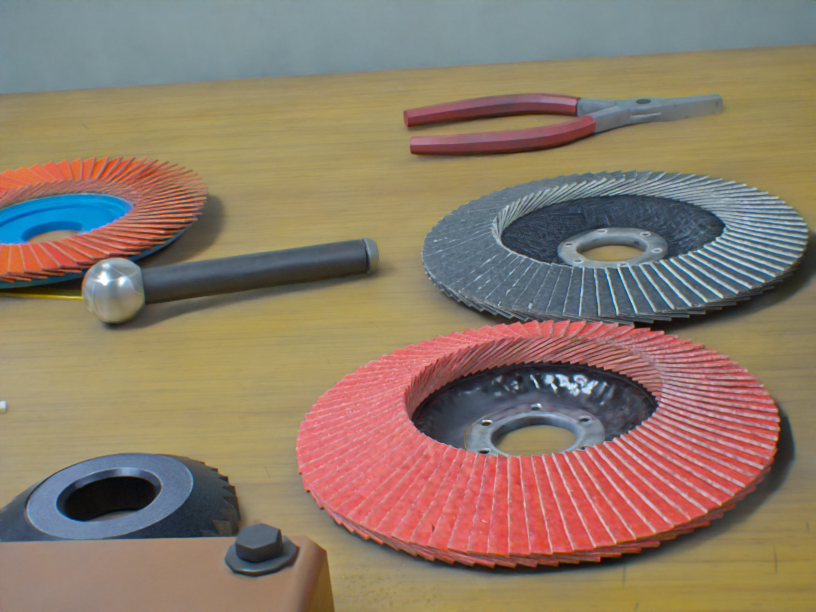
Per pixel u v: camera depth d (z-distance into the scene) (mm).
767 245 492
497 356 436
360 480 385
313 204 593
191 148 669
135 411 451
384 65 759
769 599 342
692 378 416
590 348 431
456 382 432
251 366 471
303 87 737
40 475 422
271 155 650
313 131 675
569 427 417
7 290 540
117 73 775
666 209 535
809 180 568
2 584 331
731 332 462
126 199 594
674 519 361
